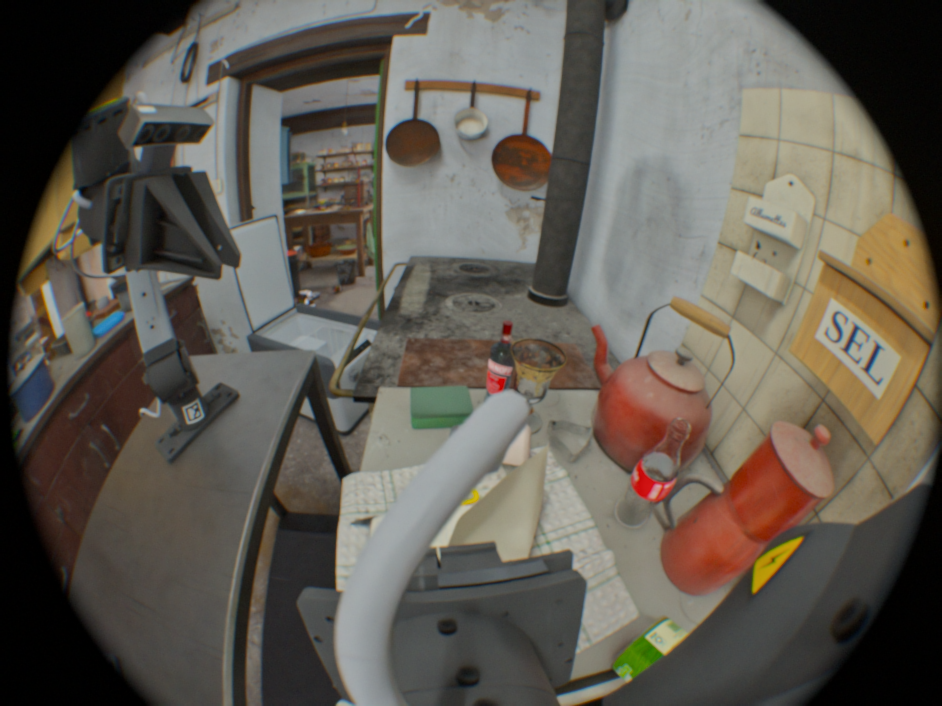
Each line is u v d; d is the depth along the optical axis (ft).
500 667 0.179
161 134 0.247
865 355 0.340
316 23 1.868
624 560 0.961
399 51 2.524
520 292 3.448
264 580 2.587
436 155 3.648
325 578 2.255
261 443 1.209
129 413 2.083
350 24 2.043
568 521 1.114
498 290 3.431
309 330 5.567
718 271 1.319
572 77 1.790
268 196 4.699
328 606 0.234
